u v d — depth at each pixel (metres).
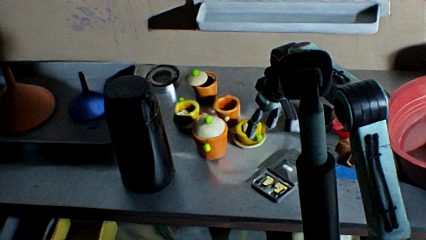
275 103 1.747
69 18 2.274
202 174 2.025
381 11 2.078
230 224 1.958
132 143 1.896
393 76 2.171
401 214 1.438
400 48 2.156
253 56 2.251
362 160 1.423
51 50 2.355
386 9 2.072
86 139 2.144
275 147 2.056
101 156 2.103
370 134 1.408
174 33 2.247
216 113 2.120
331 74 1.241
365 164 1.419
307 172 1.303
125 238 2.419
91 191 2.030
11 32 2.339
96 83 2.280
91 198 2.016
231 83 2.223
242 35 2.214
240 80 2.227
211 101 2.187
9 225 2.419
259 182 1.977
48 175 2.081
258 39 2.213
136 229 2.436
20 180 2.081
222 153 2.044
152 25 2.242
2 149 2.149
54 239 2.348
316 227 1.368
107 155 2.103
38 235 2.453
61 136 2.162
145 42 2.282
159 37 2.263
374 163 1.411
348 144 1.956
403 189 1.925
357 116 1.397
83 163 2.094
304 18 2.096
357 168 1.454
